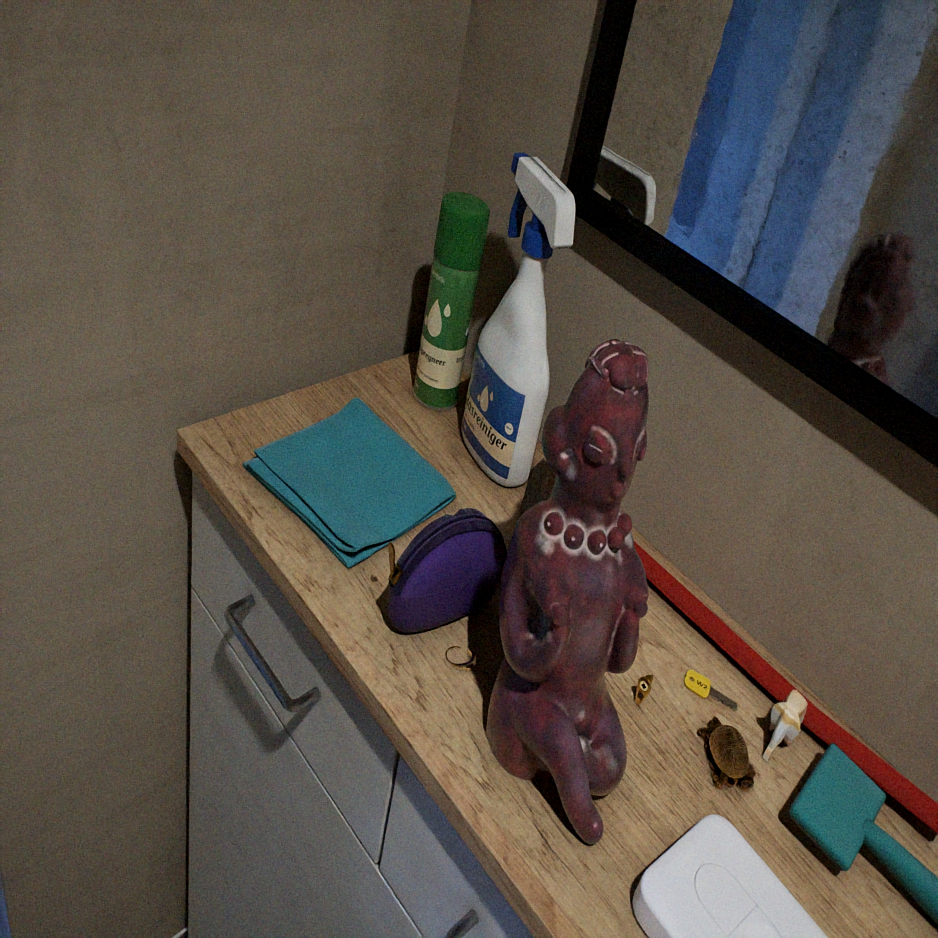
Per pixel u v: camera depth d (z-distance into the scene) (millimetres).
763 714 786
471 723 707
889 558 739
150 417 897
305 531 824
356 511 843
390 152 965
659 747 733
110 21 696
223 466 864
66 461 850
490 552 757
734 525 848
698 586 897
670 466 890
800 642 822
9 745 962
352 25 857
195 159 803
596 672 653
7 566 857
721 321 808
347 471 884
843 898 667
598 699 675
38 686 953
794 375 766
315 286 976
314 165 901
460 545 732
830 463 760
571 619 619
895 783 751
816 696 818
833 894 668
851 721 801
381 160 961
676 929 590
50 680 962
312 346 1015
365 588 788
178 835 1266
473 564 747
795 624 822
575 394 590
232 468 865
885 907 670
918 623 733
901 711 762
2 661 904
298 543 810
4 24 645
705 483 862
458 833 658
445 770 670
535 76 907
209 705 1031
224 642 952
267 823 977
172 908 1342
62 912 1158
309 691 802
